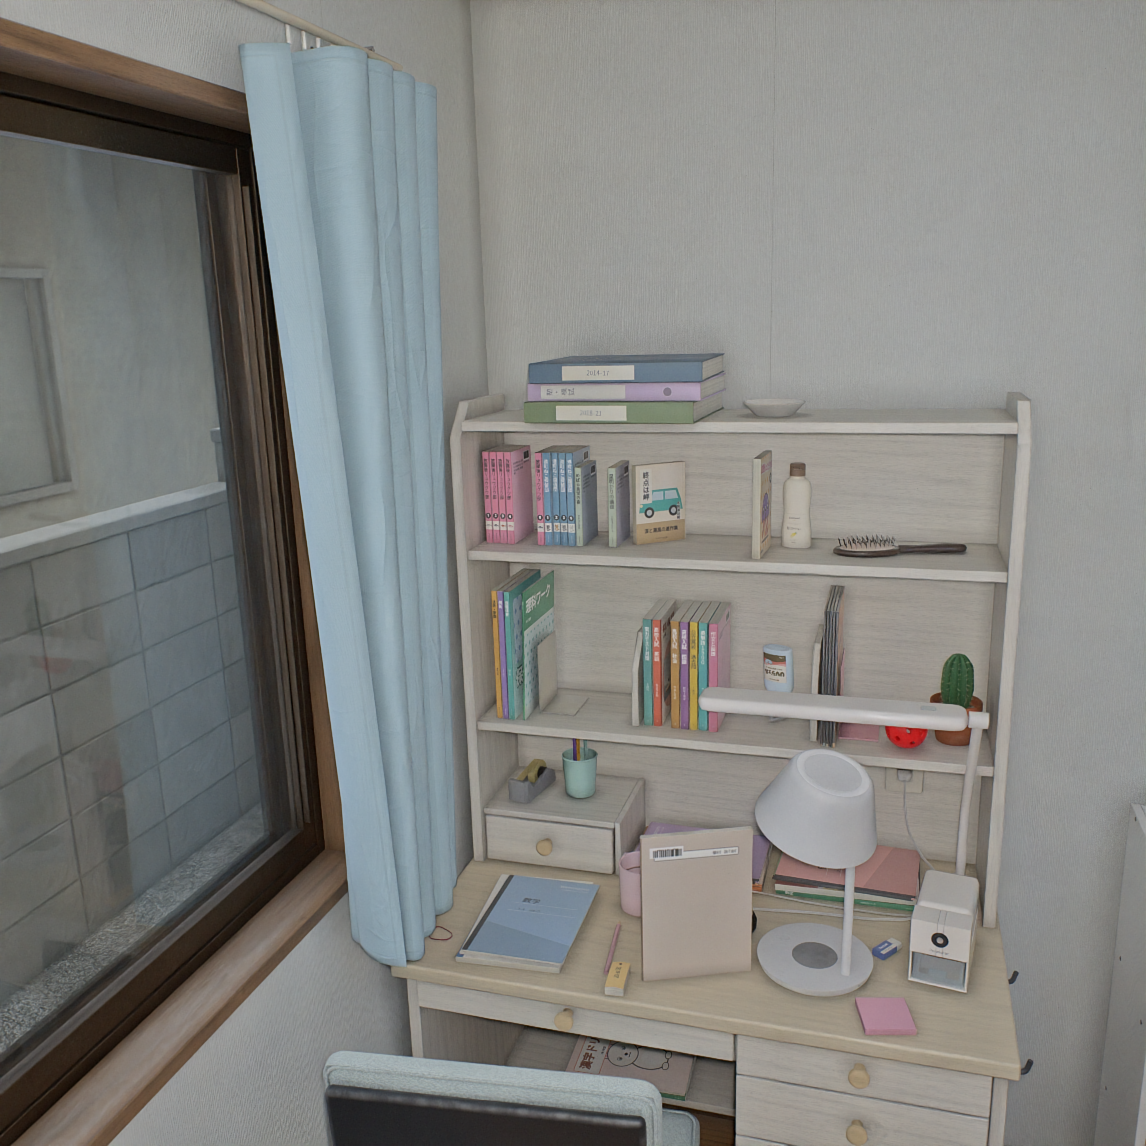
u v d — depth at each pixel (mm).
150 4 1159
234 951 1464
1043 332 1837
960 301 1863
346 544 1393
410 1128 1294
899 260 1876
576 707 2101
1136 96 1715
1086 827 2018
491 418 1951
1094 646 1936
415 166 1463
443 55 1884
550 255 2055
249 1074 1433
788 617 2046
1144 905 1827
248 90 1254
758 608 2059
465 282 2022
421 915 1554
